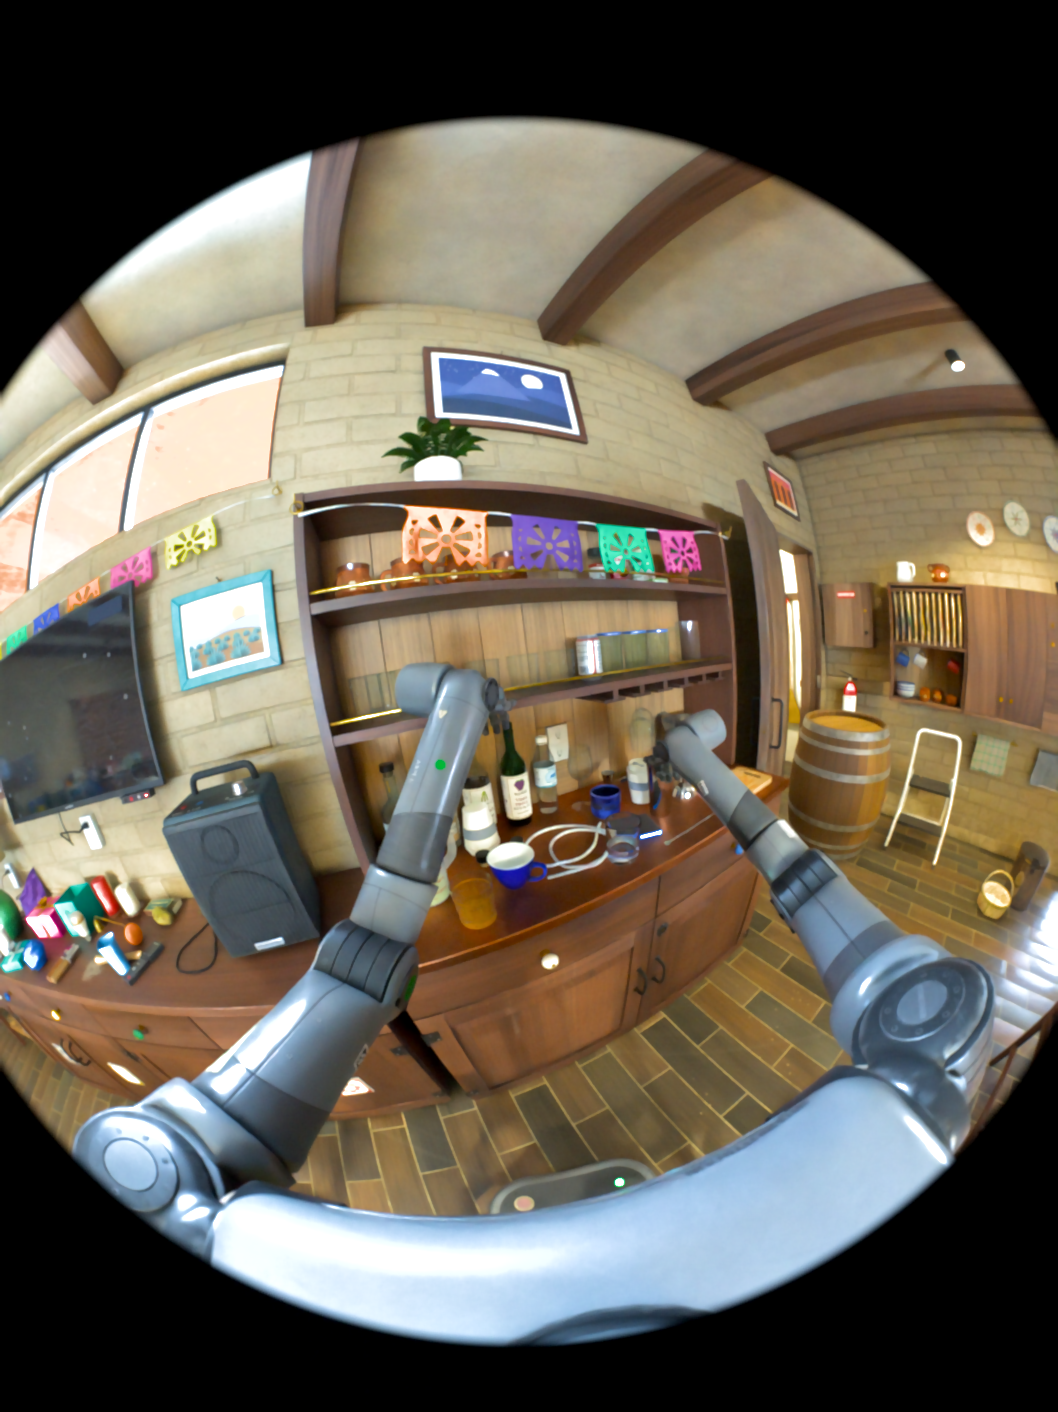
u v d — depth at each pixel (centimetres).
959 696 95.6
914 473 75.3
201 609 61.5
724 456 123.9
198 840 45.3
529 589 72.4
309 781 82.7
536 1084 79.1
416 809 33.7
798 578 193.0
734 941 107.0
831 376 59.1
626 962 76.1
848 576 162.0
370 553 76.9
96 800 47.2
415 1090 61.5
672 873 73.5
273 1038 13.2
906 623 125.4
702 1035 83.9
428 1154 50.5
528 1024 66.4
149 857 62.1
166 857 65.1
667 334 74.4
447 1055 58.8
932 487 67.5
